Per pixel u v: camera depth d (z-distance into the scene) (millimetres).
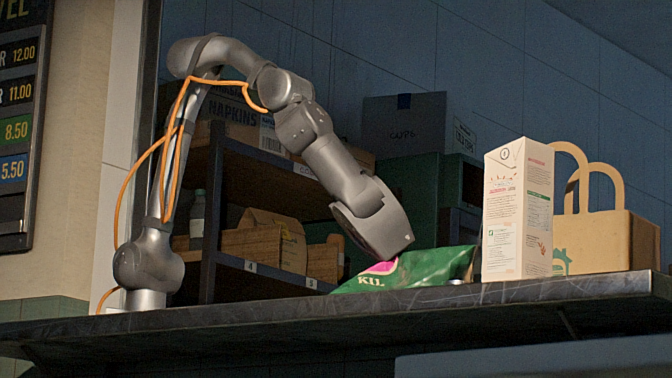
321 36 5660
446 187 5157
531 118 6777
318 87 5615
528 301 2099
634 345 1321
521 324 2262
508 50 6682
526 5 6840
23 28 3164
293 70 5512
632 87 7558
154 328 2480
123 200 3140
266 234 4681
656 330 2255
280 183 4869
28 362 2994
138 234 3193
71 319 2591
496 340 2408
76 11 3126
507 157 2273
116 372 2849
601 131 7266
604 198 7222
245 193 5015
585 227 2684
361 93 5816
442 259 2425
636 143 7531
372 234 2523
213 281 4388
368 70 5866
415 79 6106
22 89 3134
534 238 2251
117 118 3150
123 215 3135
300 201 5085
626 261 2633
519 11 6788
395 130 5375
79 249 3033
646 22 7152
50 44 3141
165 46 5009
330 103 5661
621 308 2101
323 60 5654
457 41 6373
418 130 5342
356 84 5798
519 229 2238
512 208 2253
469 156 5199
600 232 2667
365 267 5227
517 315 2192
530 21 6854
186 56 2722
